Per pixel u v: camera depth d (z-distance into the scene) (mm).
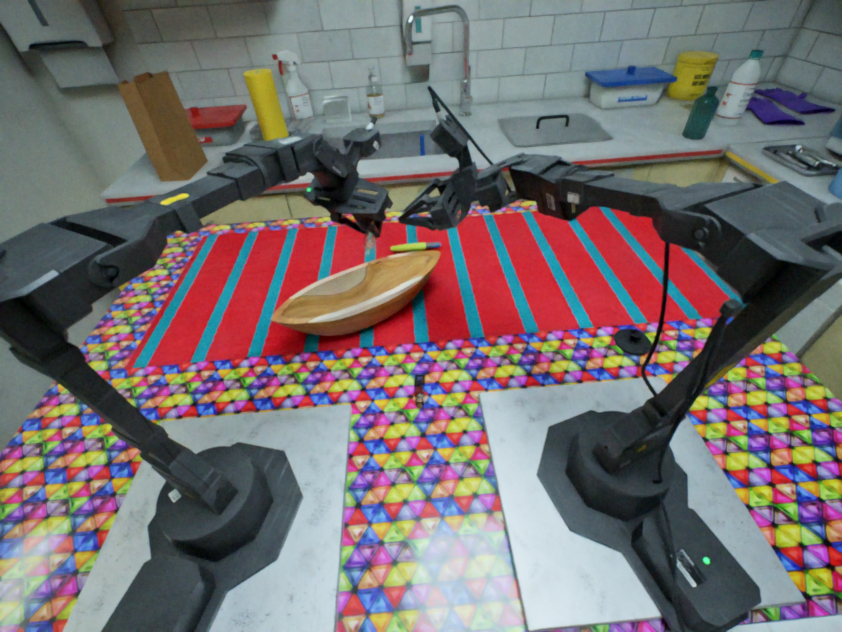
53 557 565
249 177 432
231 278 1026
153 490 614
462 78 1556
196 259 1097
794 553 528
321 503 588
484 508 587
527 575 510
